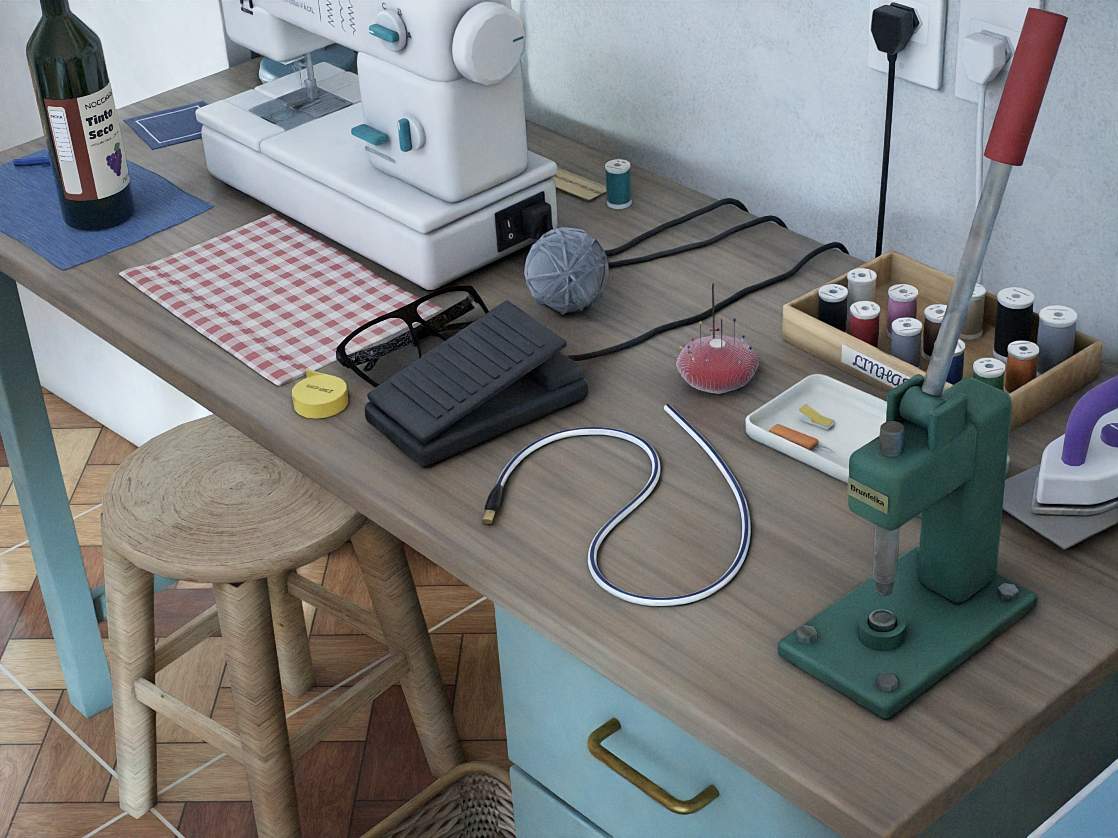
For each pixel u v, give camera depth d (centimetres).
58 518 229.1
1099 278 167.7
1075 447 143.1
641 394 163.7
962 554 133.1
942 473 126.3
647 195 194.9
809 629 133.4
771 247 184.4
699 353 162.5
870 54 175.8
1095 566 140.9
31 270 188.3
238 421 166.0
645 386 164.7
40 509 226.8
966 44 163.5
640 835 145.3
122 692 219.5
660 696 132.7
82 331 291.7
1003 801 135.0
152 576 212.5
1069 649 133.3
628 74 204.0
